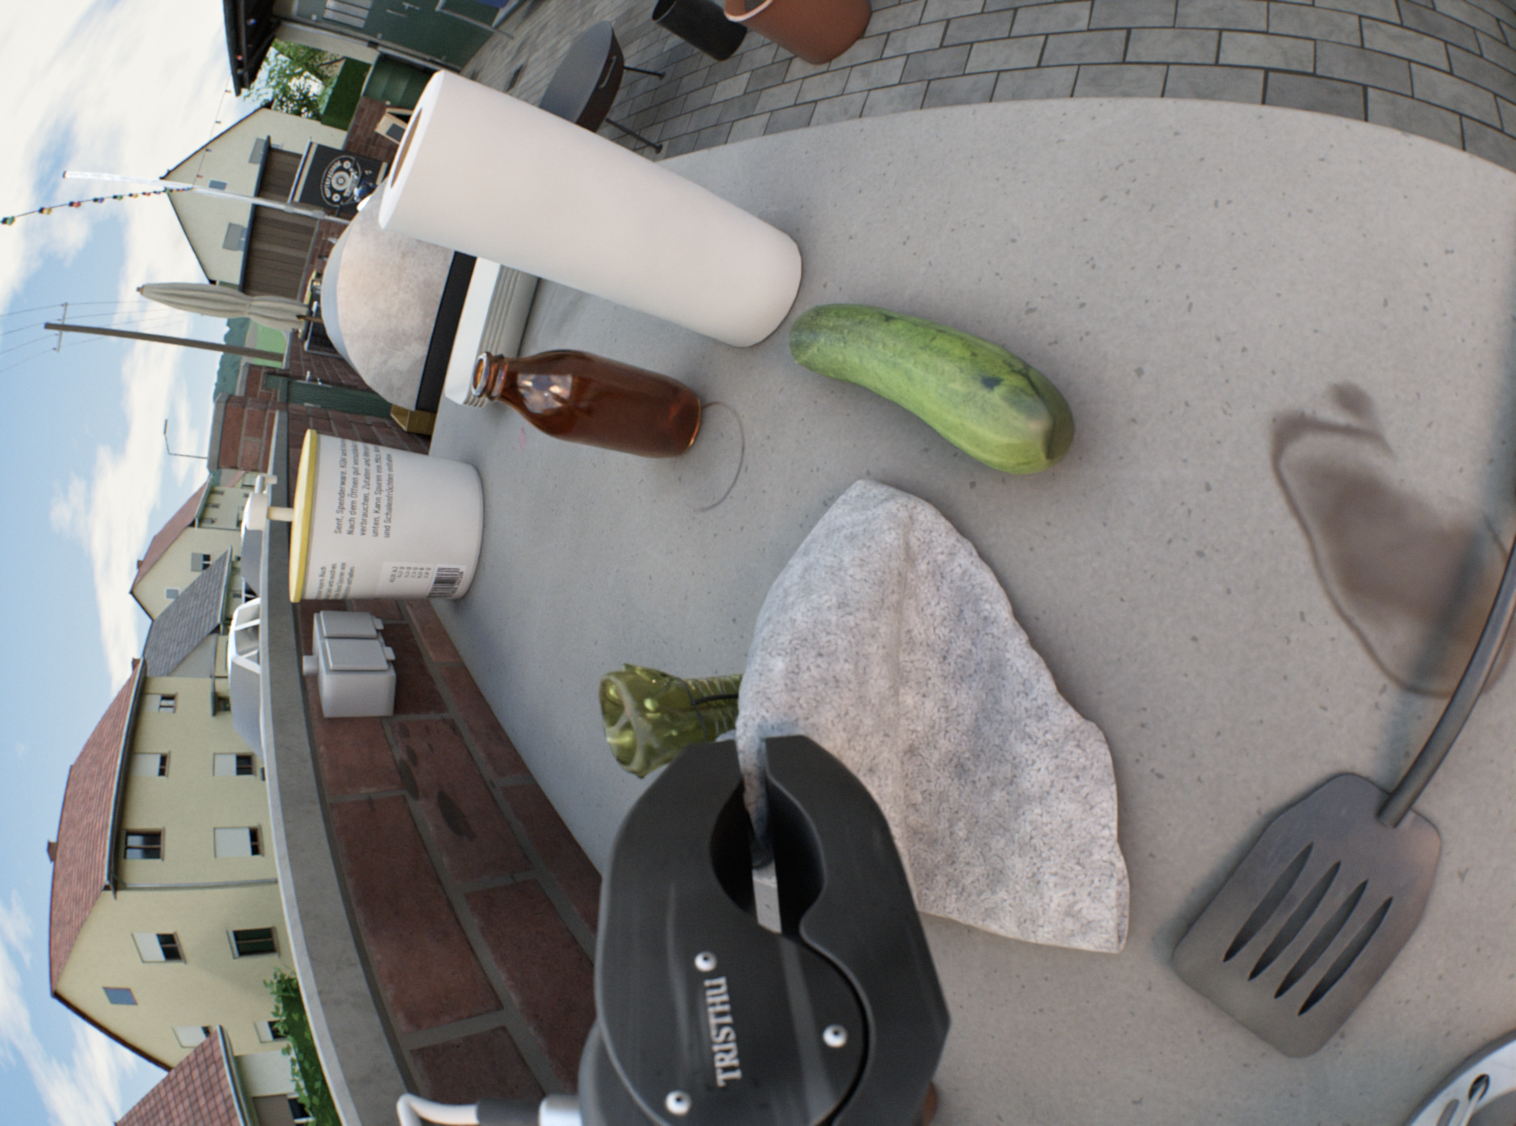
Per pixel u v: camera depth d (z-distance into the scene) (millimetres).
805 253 369
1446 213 133
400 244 893
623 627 482
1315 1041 145
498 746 631
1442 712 143
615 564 496
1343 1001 143
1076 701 243
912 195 313
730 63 1906
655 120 2235
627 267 304
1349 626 170
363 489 620
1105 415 240
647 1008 98
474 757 600
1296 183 178
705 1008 98
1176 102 210
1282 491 190
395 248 890
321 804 442
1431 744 136
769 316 370
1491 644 121
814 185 367
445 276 966
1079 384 248
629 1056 89
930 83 1303
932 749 279
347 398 2880
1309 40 677
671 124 2137
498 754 618
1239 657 198
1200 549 211
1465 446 139
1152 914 209
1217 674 204
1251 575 197
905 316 278
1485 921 113
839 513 298
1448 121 510
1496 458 130
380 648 614
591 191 267
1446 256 136
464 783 551
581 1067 97
